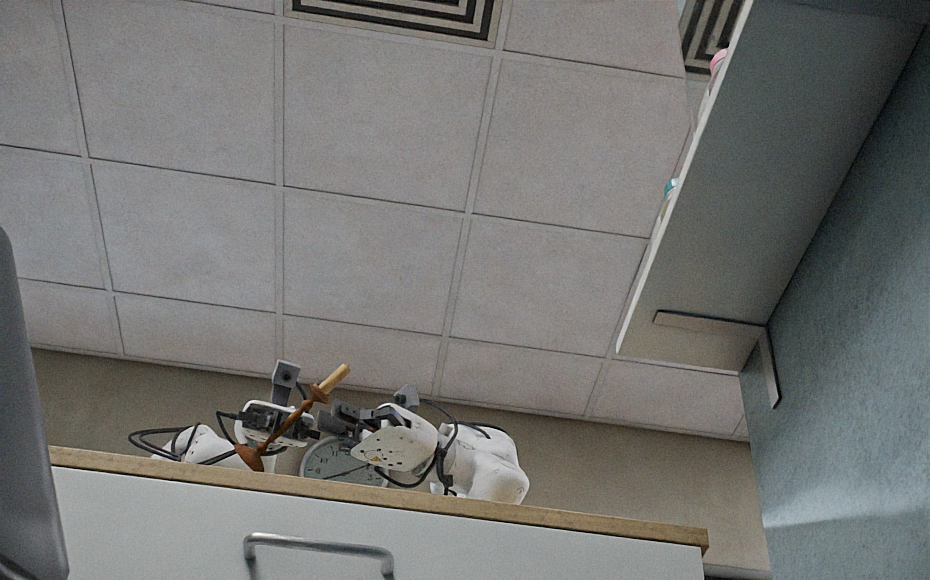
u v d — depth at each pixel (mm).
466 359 3717
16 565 669
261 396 3795
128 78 2885
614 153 2984
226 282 3486
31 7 2733
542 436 3857
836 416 894
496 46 2735
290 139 3014
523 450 3799
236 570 985
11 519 678
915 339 775
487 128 2937
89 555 974
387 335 3643
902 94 852
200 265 3431
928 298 764
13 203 3269
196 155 3079
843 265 922
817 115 894
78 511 1004
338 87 2867
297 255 3370
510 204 3153
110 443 3562
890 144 862
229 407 3740
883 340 826
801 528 935
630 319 1103
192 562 984
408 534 1040
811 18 825
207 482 1051
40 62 2862
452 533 1048
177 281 3496
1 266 724
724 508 3750
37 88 2929
